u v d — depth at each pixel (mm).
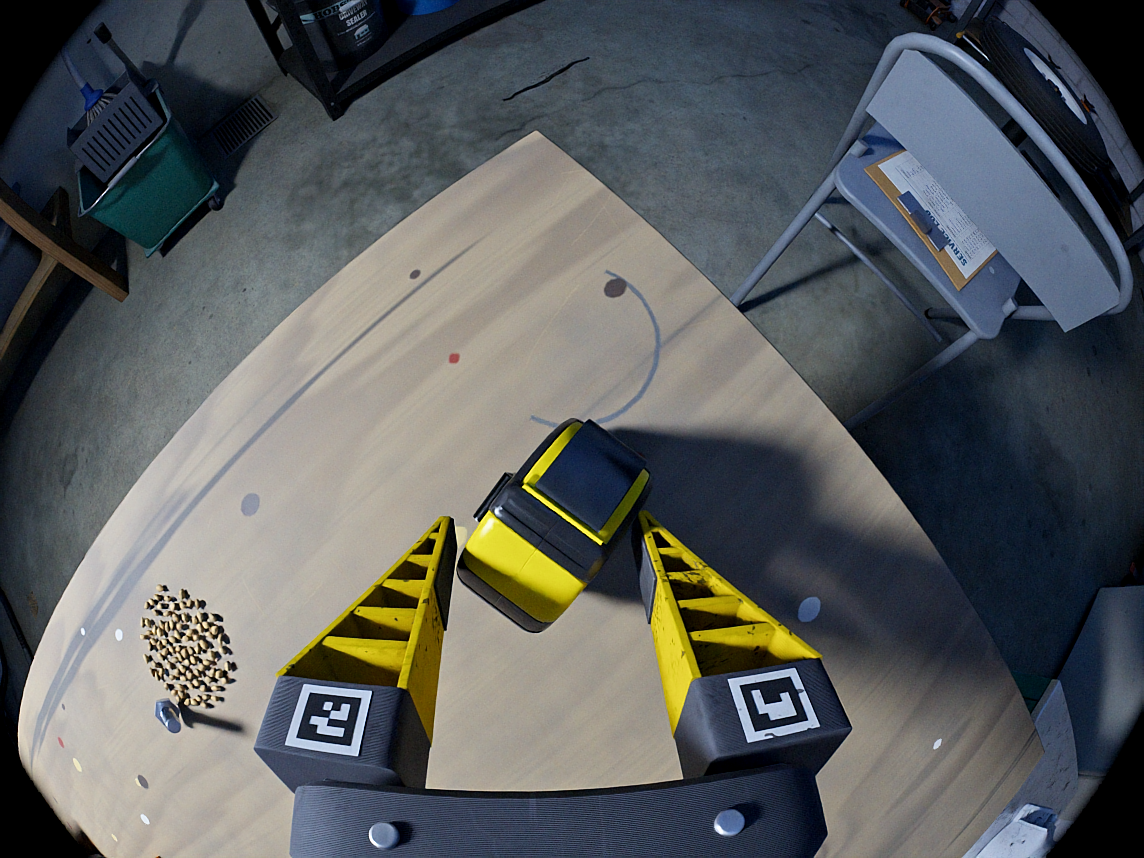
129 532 230
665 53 1200
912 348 1046
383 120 1138
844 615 231
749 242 1082
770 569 235
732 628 125
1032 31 946
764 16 1268
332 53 1014
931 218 597
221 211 1090
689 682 111
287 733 90
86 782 187
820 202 713
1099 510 979
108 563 226
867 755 215
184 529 232
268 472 239
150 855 180
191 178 925
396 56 1094
